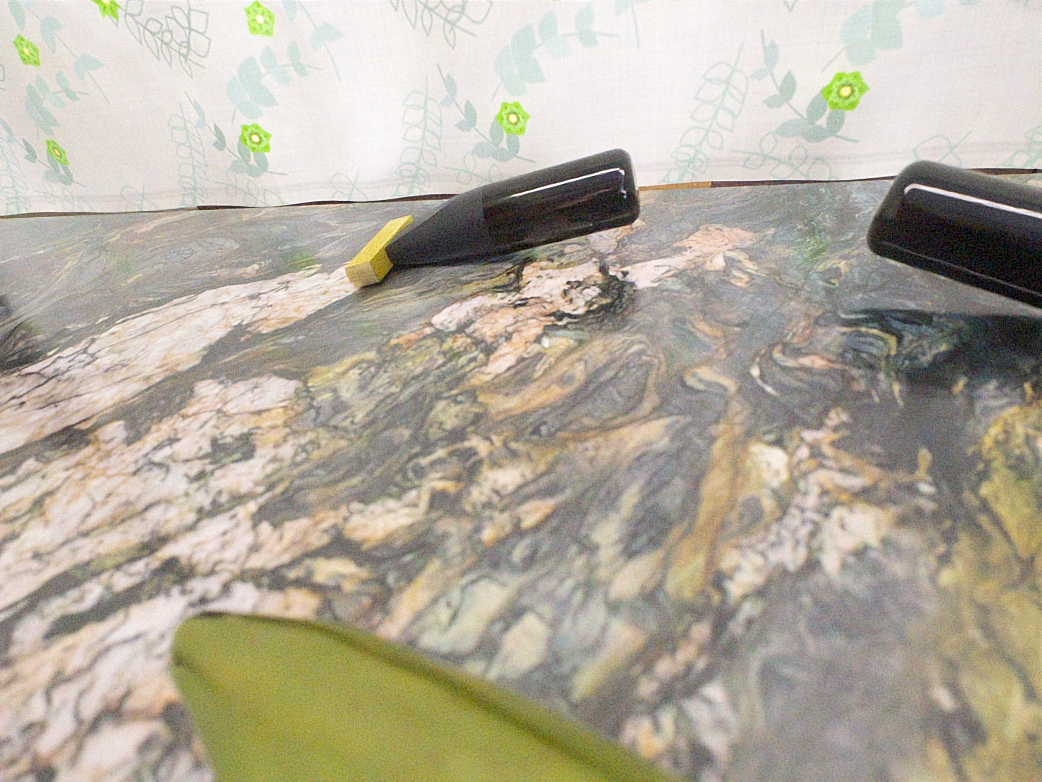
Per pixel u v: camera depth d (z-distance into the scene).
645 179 0.302
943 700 0.087
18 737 0.099
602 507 0.126
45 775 0.093
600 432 0.147
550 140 0.293
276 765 0.065
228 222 0.337
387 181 0.332
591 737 0.063
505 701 0.067
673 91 0.275
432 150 0.320
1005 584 0.101
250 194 0.353
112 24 0.314
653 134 0.288
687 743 0.086
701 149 0.290
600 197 0.214
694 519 0.121
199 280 0.266
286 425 0.165
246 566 0.124
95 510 0.144
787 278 0.203
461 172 0.322
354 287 0.239
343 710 0.066
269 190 0.348
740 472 0.130
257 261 0.278
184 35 0.302
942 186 0.160
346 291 0.237
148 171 0.363
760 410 0.147
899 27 0.238
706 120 0.282
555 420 0.153
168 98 0.333
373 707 0.066
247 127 0.326
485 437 0.150
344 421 0.163
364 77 0.299
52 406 0.188
